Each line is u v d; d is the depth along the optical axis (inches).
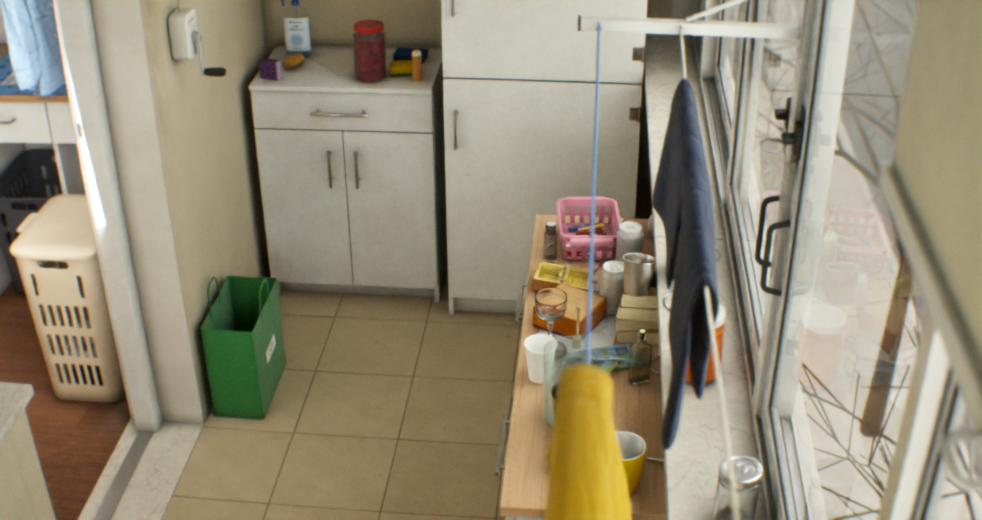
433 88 156.66
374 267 170.00
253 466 142.05
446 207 160.71
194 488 138.48
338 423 149.31
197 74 140.45
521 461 94.84
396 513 135.22
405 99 156.31
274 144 161.28
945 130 36.80
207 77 144.28
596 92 67.05
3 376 157.14
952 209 35.83
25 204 179.09
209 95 145.47
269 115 159.10
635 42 146.54
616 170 155.76
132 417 149.49
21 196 177.71
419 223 165.71
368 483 139.61
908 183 41.19
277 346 154.99
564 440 42.86
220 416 150.03
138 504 135.64
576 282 117.27
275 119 159.33
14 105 155.95
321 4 166.22
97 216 131.63
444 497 137.58
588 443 42.63
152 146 129.19
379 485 139.32
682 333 54.30
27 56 127.92
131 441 145.52
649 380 104.05
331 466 142.19
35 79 130.30
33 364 159.63
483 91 151.65
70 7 118.89
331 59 164.40
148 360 143.52
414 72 157.02
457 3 145.90
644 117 171.00
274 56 165.85
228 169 155.01
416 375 158.06
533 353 101.78
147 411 145.62
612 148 154.20
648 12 162.90
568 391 45.50
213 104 147.26
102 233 132.74
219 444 145.54
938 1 37.73
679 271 59.29
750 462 78.21
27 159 179.17
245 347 144.09
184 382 145.74
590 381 46.05
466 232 162.41
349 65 162.38
